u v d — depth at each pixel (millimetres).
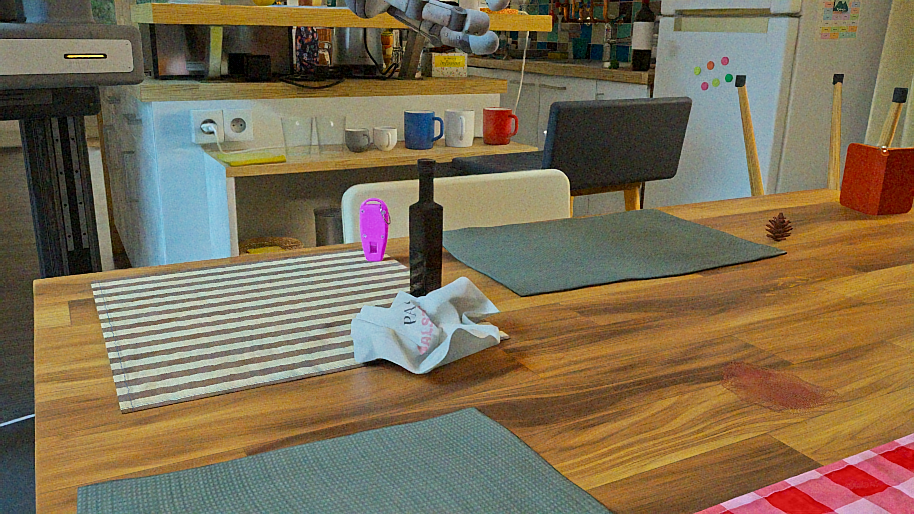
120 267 3376
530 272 926
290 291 845
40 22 1225
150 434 548
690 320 788
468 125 2049
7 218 4161
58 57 1105
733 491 495
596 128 1604
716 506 478
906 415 600
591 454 535
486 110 2100
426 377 647
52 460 513
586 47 3965
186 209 1933
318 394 613
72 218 1431
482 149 2036
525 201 1342
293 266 933
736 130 2461
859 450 548
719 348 720
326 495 479
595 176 1659
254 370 651
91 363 660
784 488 498
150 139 1923
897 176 1261
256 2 1945
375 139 1963
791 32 2267
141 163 2179
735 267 971
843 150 2524
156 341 705
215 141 1885
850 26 2382
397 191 1224
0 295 3003
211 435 549
